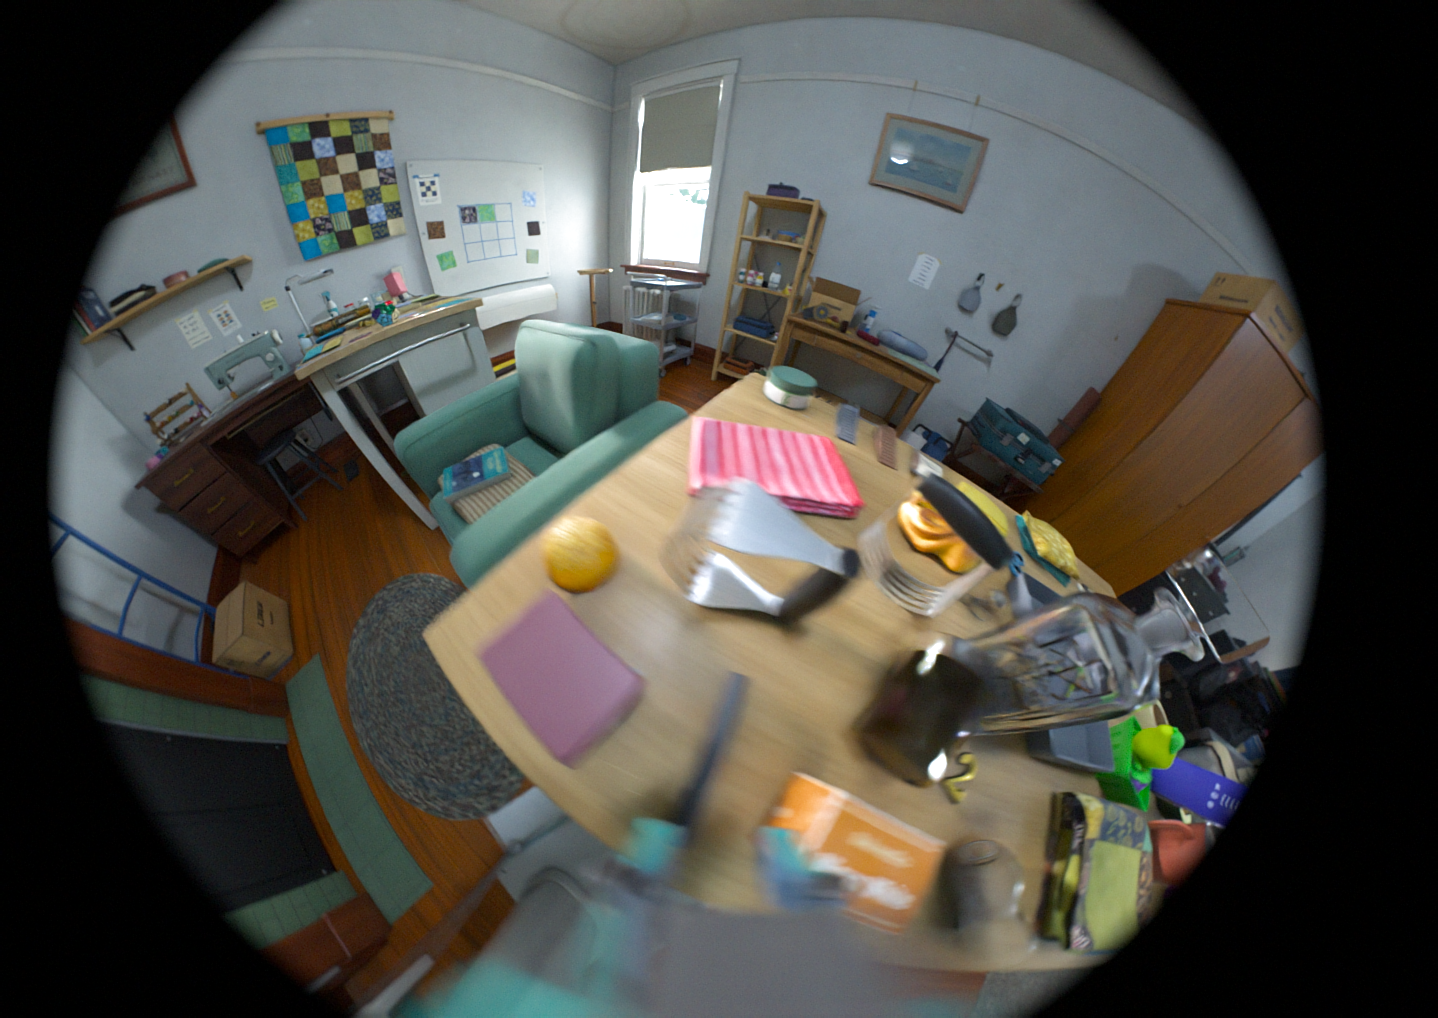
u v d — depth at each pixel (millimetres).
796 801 107
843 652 203
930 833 80
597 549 223
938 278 1070
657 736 152
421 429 567
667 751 145
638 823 106
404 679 546
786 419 472
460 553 363
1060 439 900
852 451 429
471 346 792
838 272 1425
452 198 936
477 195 1041
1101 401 646
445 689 573
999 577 262
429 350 665
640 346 619
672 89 933
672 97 987
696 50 648
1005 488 1227
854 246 1256
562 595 219
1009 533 330
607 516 286
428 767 395
